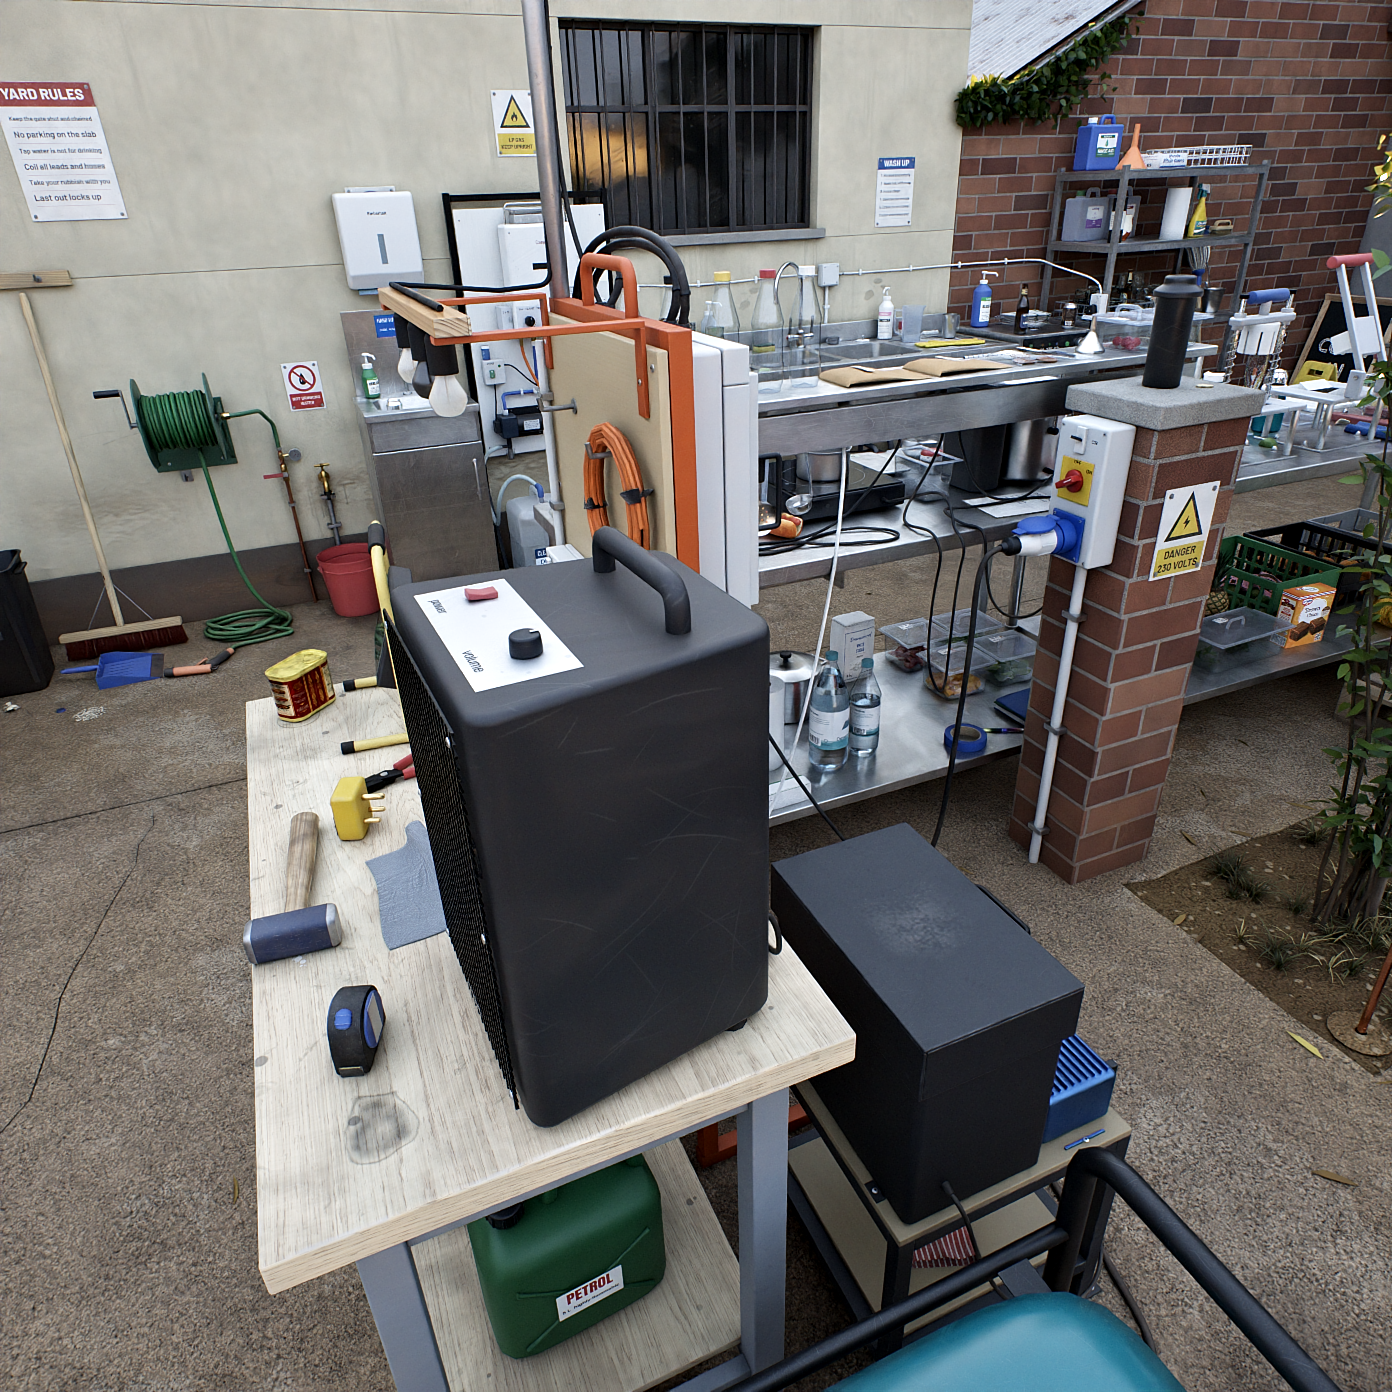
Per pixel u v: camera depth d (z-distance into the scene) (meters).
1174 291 1.903
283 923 1.045
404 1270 0.885
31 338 3.485
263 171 3.590
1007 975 1.152
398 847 1.228
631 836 0.754
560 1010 0.782
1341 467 2.580
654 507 1.194
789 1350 1.477
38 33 3.191
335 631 4.007
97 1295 1.587
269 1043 0.948
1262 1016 2.030
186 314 3.681
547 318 1.448
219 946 2.322
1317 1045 1.959
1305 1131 1.785
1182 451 1.937
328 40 3.505
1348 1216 1.639
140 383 3.715
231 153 3.529
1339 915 2.289
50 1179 1.779
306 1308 1.557
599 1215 1.217
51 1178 1.781
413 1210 0.790
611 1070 0.848
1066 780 2.352
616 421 1.259
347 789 1.229
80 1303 1.576
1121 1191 0.959
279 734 1.500
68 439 3.607
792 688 2.642
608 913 0.772
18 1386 1.469
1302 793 2.749
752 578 1.345
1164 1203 0.936
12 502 3.710
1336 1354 1.450
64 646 3.956
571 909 0.747
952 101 4.554
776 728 2.432
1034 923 2.304
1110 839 2.409
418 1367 0.952
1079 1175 1.019
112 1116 1.898
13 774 3.066
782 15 4.092
